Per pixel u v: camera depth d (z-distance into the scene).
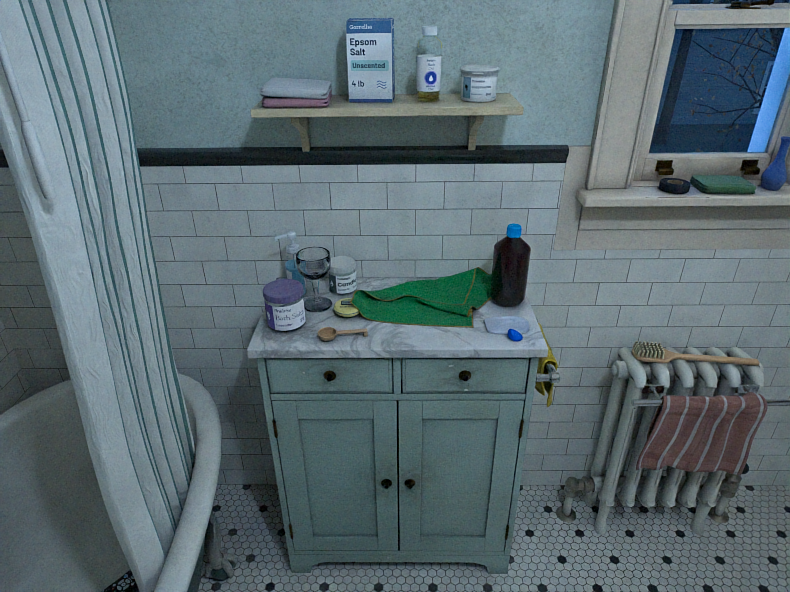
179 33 1.298
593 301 1.627
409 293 1.499
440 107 1.210
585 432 1.880
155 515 1.148
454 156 1.408
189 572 1.096
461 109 1.210
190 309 1.658
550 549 1.783
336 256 1.565
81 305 0.822
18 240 1.554
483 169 1.436
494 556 1.669
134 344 1.036
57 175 0.745
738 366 1.567
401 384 1.398
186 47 1.313
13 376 1.738
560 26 1.280
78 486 1.646
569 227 1.512
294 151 1.407
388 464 1.484
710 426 1.496
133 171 0.972
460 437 1.443
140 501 1.032
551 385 1.440
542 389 1.450
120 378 0.976
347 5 1.264
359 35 1.196
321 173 1.447
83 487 1.657
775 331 1.670
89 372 0.865
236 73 1.340
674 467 1.569
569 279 1.592
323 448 1.469
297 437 1.440
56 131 0.729
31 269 1.598
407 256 1.562
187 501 1.235
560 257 1.558
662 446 1.521
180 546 1.133
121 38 1.305
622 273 1.580
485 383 1.342
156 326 1.132
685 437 1.514
